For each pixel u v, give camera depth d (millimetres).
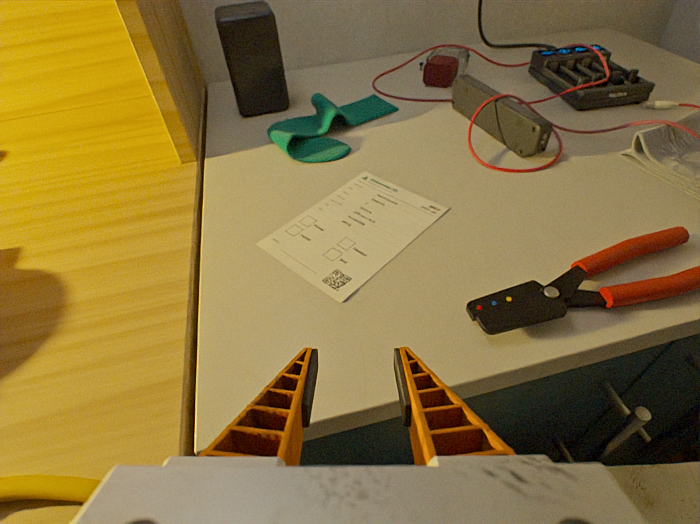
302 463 307
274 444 92
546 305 272
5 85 550
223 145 482
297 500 53
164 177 439
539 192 381
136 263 344
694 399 477
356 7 607
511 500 52
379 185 403
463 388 253
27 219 400
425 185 399
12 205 420
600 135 448
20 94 563
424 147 451
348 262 329
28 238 378
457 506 52
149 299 314
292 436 95
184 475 57
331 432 253
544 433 413
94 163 472
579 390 343
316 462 312
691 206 354
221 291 315
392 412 253
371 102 532
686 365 370
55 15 510
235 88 500
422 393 109
